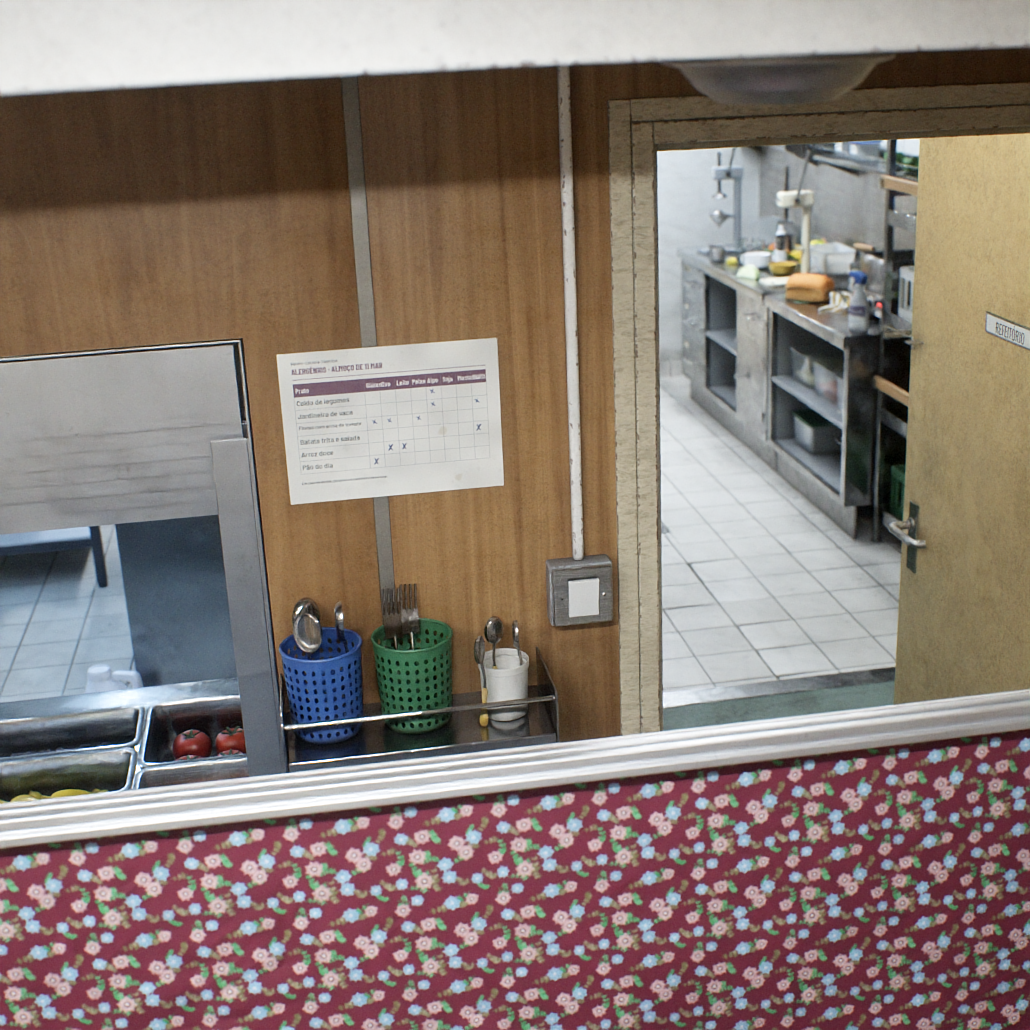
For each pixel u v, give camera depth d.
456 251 1.897
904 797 1.594
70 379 1.882
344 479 1.967
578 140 1.877
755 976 1.642
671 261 8.631
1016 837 1.637
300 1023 1.567
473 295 1.920
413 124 1.836
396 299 1.904
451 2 1.023
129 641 5.345
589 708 2.149
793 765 1.558
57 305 1.834
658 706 2.158
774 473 6.952
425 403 1.952
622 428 2.010
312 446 1.945
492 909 1.557
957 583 2.983
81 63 0.995
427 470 1.983
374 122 1.827
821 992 1.664
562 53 1.048
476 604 2.064
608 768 1.493
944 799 1.604
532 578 2.066
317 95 1.805
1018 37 1.100
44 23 0.983
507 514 2.028
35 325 1.837
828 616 5.297
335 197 1.849
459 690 2.103
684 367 8.254
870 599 5.431
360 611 2.038
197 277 1.852
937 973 1.683
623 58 1.056
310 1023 1.569
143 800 1.440
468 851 1.529
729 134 1.899
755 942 1.626
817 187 7.613
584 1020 1.624
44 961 1.493
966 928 1.668
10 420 1.886
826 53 1.083
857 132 1.927
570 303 1.925
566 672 2.123
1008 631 2.777
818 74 1.155
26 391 1.877
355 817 1.495
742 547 6.013
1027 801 1.623
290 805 1.448
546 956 1.588
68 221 1.803
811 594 5.502
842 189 7.275
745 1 1.057
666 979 1.624
